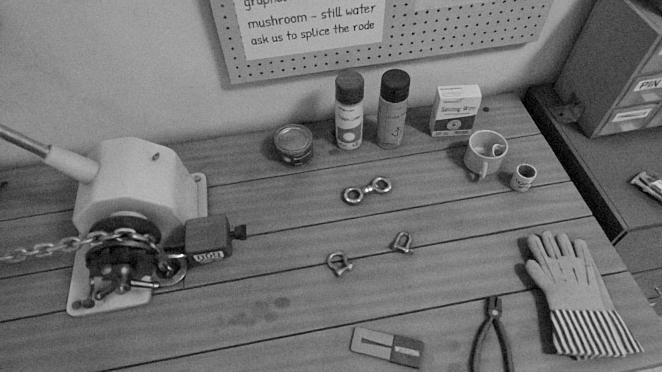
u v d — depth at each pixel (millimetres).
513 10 987
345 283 902
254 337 843
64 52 900
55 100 988
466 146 1107
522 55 1134
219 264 935
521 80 1207
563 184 1030
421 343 816
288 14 895
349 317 861
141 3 849
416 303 873
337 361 813
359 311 867
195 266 934
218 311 875
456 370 798
